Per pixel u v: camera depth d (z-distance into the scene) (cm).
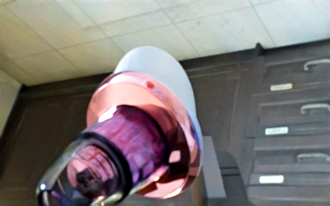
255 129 196.8
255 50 219.3
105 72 277.1
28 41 264.9
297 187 173.8
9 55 284.1
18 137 292.3
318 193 168.4
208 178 13.3
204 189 12.8
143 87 12.1
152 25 227.2
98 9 225.3
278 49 219.7
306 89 193.9
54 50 267.6
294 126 187.6
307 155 173.7
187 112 12.2
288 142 185.3
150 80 12.3
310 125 184.0
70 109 278.9
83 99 276.8
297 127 186.6
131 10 220.5
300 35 210.2
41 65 286.5
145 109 12.2
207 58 238.4
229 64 224.4
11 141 293.9
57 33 251.4
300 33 209.1
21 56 281.9
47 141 274.5
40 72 294.7
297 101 193.4
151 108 12.1
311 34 208.0
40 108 296.8
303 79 197.8
